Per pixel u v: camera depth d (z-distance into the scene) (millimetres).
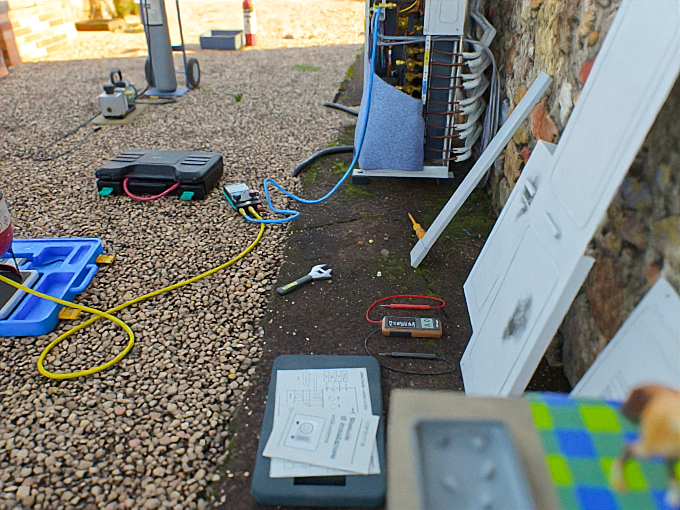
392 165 2161
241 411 1247
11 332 1473
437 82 2082
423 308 1576
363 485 1038
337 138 2930
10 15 4503
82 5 6392
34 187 2368
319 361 1339
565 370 1292
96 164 2608
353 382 1274
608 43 984
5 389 1319
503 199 1942
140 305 1609
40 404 1271
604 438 542
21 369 1379
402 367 1372
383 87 2021
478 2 2430
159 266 1802
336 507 1037
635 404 480
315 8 7986
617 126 880
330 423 1162
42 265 1778
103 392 1318
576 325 1246
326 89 3853
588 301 1217
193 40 5641
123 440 1180
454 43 1977
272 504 1034
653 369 822
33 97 3668
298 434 1136
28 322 1456
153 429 1219
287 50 5116
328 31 6109
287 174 2484
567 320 1301
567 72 1381
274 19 6988
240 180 2429
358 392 1246
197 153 2418
